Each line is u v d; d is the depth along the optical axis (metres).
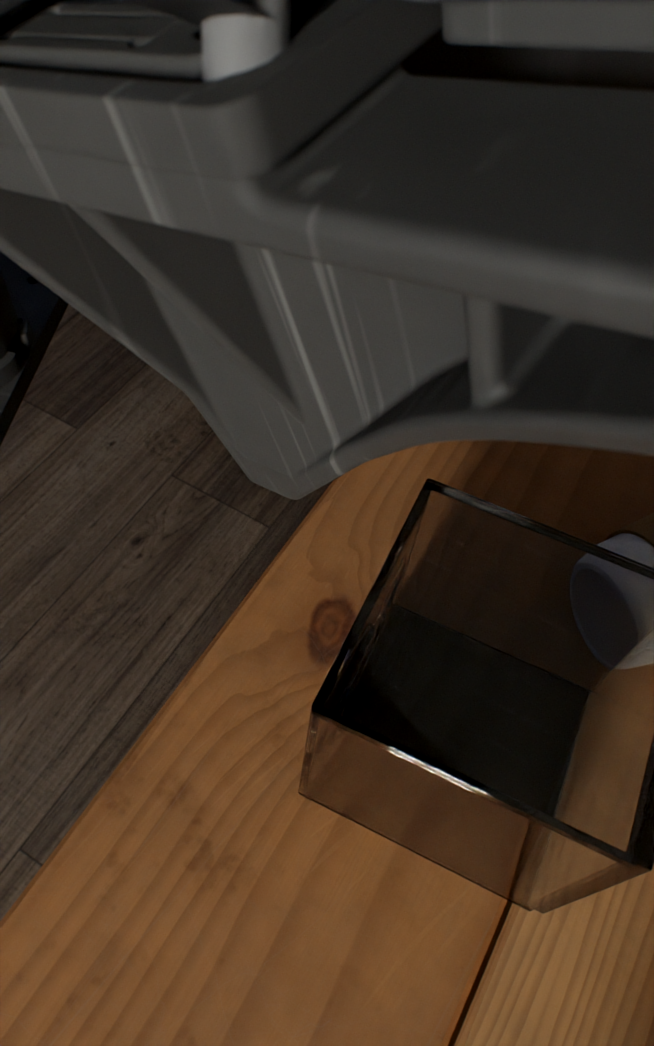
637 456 0.323
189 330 0.110
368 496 0.304
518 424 0.059
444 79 0.059
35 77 0.060
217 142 0.051
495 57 0.097
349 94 0.056
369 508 0.301
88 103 0.056
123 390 1.480
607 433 0.052
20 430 1.412
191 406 1.467
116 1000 0.206
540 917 0.223
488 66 0.098
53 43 0.065
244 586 1.254
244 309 0.091
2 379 0.309
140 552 1.280
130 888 0.221
